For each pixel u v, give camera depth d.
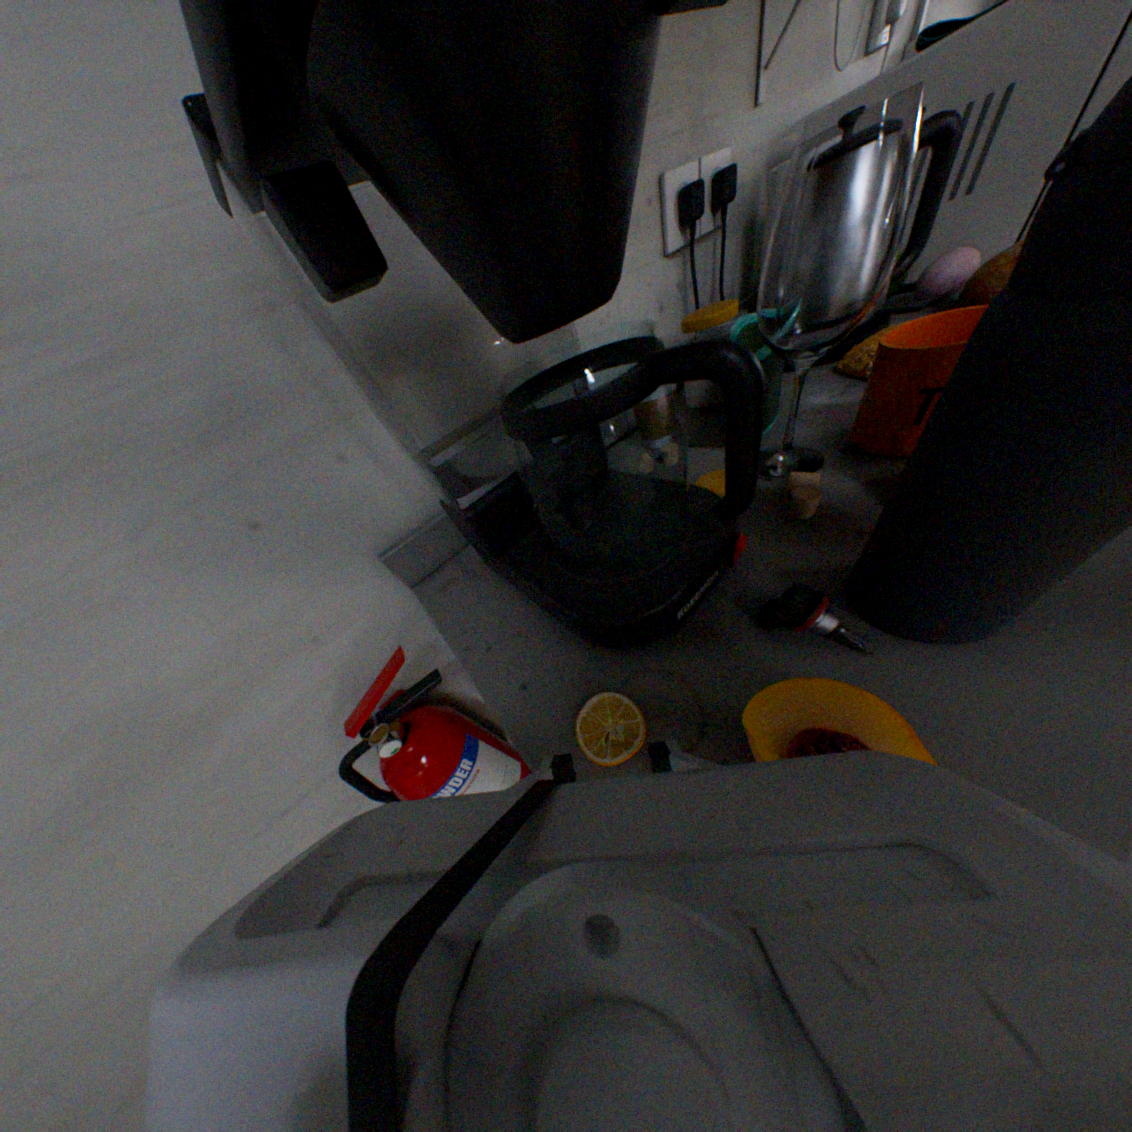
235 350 0.256
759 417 0.147
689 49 0.386
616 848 0.076
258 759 0.395
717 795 0.089
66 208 0.193
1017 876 0.054
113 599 0.267
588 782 0.109
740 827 0.076
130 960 0.393
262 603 0.334
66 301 0.204
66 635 0.259
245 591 0.321
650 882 0.052
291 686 0.386
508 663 0.275
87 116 0.187
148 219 0.211
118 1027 0.417
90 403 0.224
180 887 0.396
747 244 0.589
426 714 0.443
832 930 0.051
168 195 0.212
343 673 0.421
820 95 0.556
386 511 0.376
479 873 0.065
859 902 0.056
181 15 0.192
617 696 0.218
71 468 0.230
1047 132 0.370
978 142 0.402
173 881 0.388
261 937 0.059
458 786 0.435
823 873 0.063
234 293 0.245
